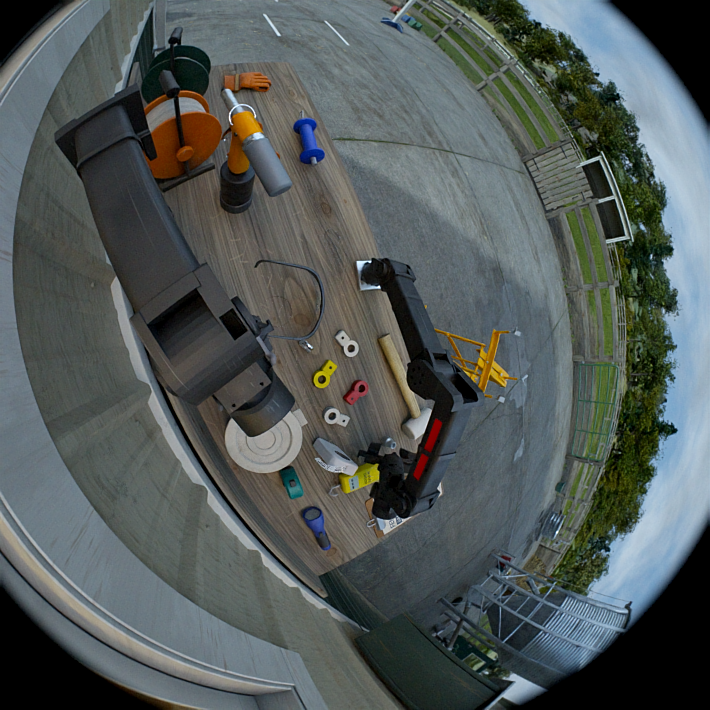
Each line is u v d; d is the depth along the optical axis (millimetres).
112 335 292
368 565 1573
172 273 121
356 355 637
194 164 452
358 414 632
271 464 434
